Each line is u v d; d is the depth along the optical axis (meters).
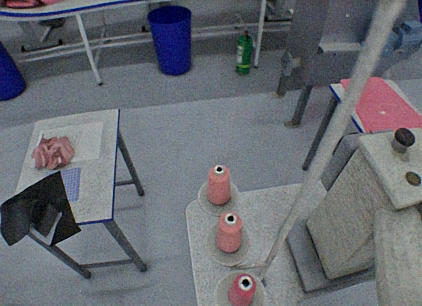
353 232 0.536
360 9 1.436
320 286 0.673
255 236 0.791
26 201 0.884
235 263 0.549
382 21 0.161
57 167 1.014
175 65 2.464
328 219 0.637
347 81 1.366
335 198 0.593
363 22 1.507
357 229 0.521
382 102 1.270
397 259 0.367
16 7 1.839
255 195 0.878
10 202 0.904
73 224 0.870
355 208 0.521
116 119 1.182
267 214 0.836
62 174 0.989
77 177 0.981
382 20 0.161
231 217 0.509
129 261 1.316
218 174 0.557
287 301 0.678
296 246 0.742
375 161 0.444
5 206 0.860
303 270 0.701
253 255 0.756
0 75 2.179
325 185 0.651
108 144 1.090
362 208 0.498
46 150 0.985
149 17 2.289
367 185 0.475
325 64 1.716
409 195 0.399
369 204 0.475
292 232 0.768
